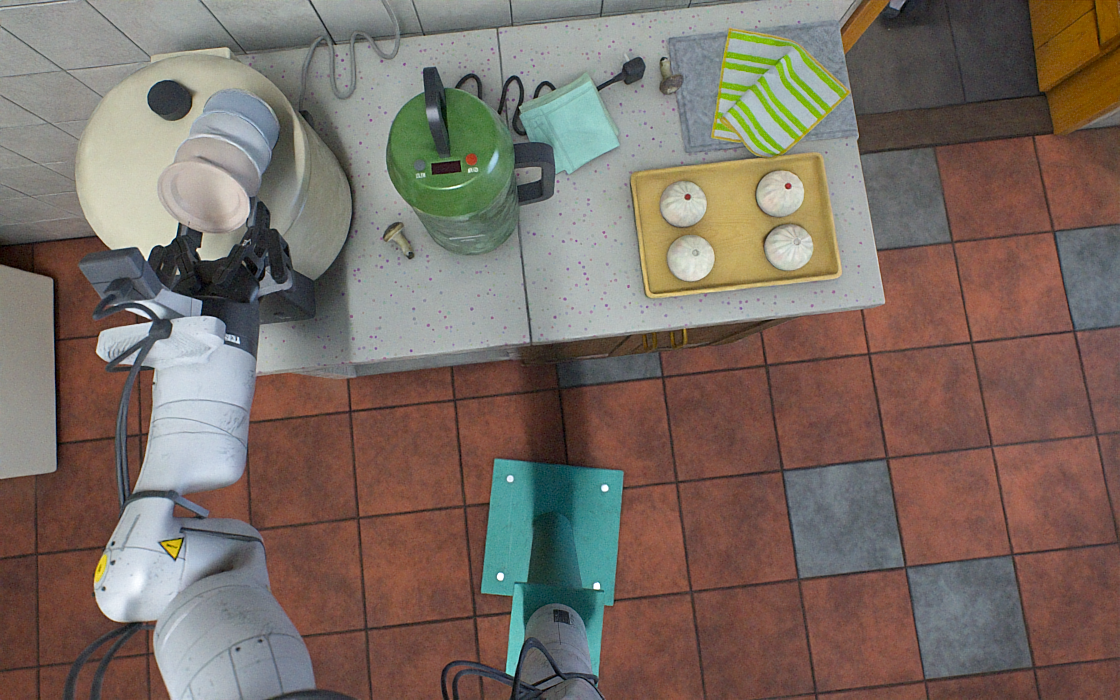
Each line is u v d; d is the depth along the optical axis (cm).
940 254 173.3
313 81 95.0
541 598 89.4
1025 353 170.0
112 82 104.0
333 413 169.1
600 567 162.5
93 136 69.7
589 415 168.4
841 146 93.5
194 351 45.4
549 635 76.8
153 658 161.4
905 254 173.3
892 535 164.4
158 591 39.7
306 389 169.4
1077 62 164.5
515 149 74.4
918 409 168.3
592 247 91.8
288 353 90.1
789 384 169.2
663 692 160.0
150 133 69.3
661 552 164.2
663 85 92.1
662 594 163.3
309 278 86.1
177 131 69.3
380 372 165.6
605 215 92.4
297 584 163.4
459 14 96.4
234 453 46.7
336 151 93.7
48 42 92.4
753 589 163.0
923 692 159.8
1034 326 170.8
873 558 163.7
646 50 95.4
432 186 67.5
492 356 162.3
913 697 159.7
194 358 46.5
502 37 95.7
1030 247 173.4
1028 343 170.3
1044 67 175.3
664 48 95.4
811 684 160.2
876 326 171.0
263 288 53.4
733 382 169.3
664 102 94.4
